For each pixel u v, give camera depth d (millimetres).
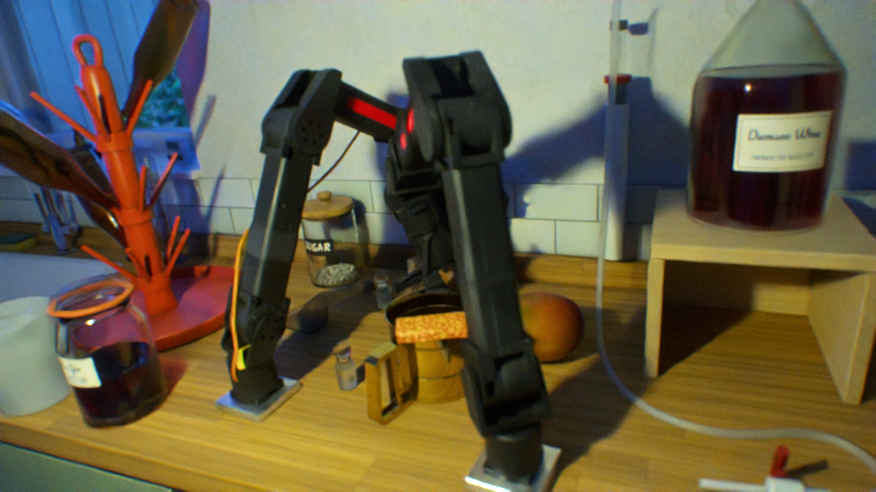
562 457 653
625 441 669
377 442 704
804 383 741
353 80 1107
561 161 1019
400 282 884
